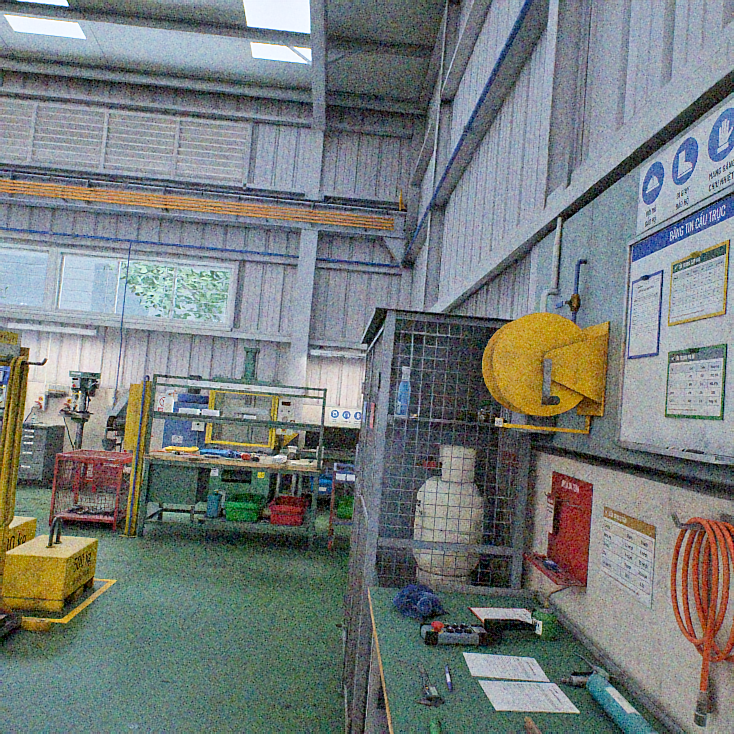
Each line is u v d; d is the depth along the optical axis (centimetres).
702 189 144.5
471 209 520.0
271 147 959.2
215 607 430.9
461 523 253.4
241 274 948.8
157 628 385.4
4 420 348.3
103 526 638.9
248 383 650.1
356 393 946.8
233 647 366.7
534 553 224.2
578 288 216.8
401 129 956.1
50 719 273.8
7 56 912.0
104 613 402.6
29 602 396.9
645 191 172.7
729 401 126.5
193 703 298.0
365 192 963.3
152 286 928.9
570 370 188.5
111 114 941.5
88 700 292.6
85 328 933.6
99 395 910.6
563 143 280.9
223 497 656.7
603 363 189.2
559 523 219.5
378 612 202.5
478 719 138.0
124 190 907.2
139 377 931.1
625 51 241.6
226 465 612.6
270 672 338.0
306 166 960.6
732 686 122.4
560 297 234.1
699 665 133.5
